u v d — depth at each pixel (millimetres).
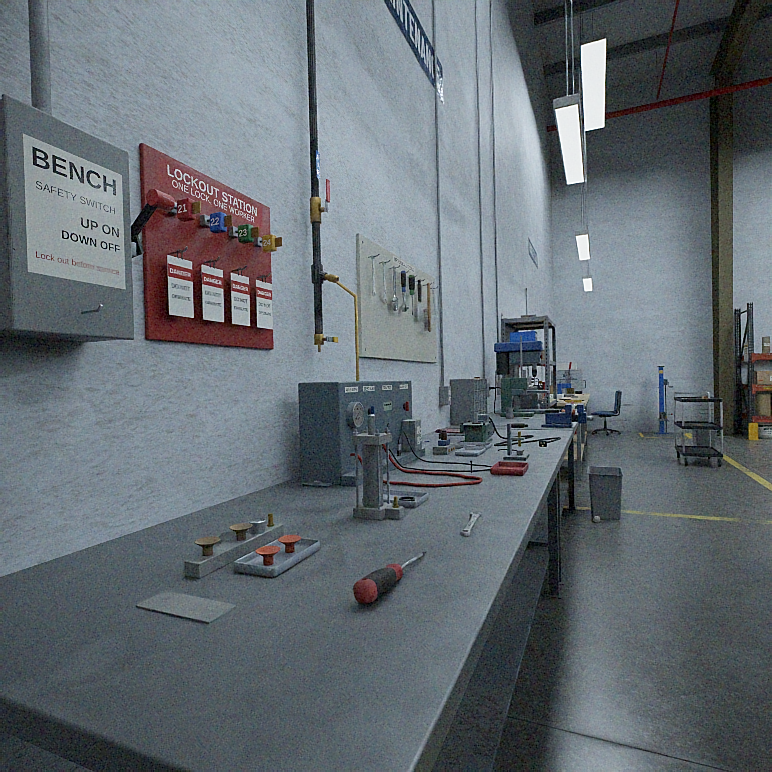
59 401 881
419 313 2555
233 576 757
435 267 2949
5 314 701
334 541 912
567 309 10787
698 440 7053
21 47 833
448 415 3150
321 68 1751
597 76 7000
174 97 1135
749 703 1762
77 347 913
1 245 701
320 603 657
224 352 1272
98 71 961
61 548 880
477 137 4068
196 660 528
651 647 2140
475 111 4016
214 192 1231
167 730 421
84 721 435
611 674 1953
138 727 426
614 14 8234
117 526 983
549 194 10352
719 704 1761
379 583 659
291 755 390
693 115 9761
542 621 2391
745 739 1590
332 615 622
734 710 1728
